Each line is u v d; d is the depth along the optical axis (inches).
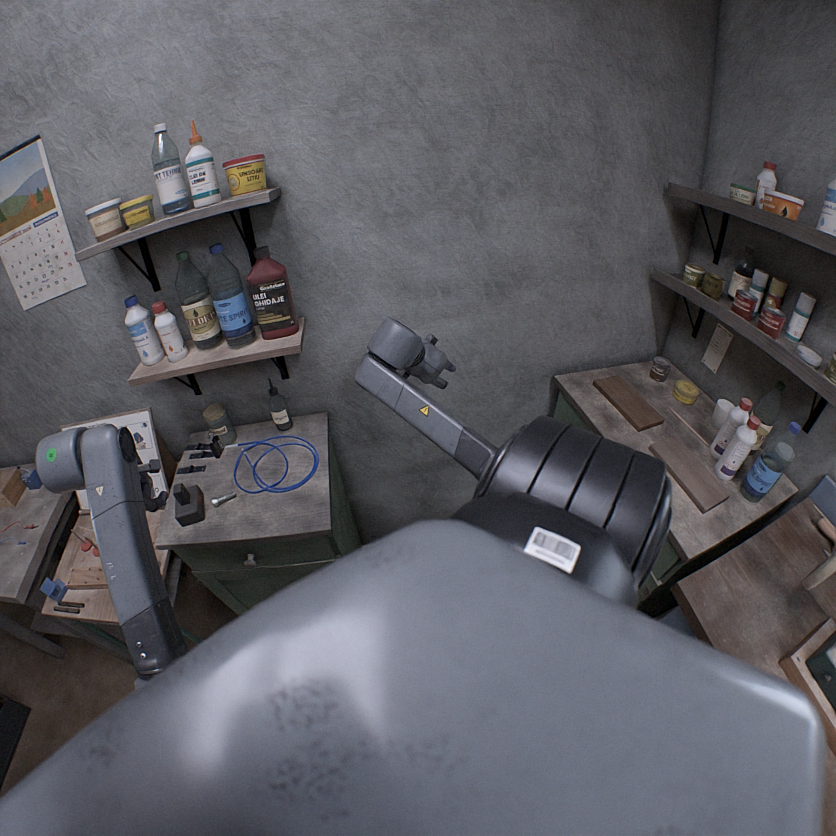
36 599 26.63
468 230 35.74
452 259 37.49
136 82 19.54
